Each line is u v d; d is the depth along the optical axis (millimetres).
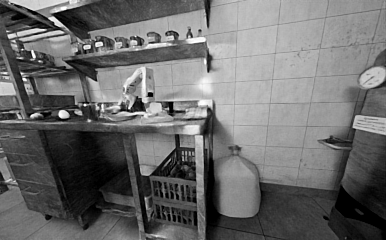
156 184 684
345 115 844
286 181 1037
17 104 957
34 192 733
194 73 1001
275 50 847
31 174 696
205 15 885
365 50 749
